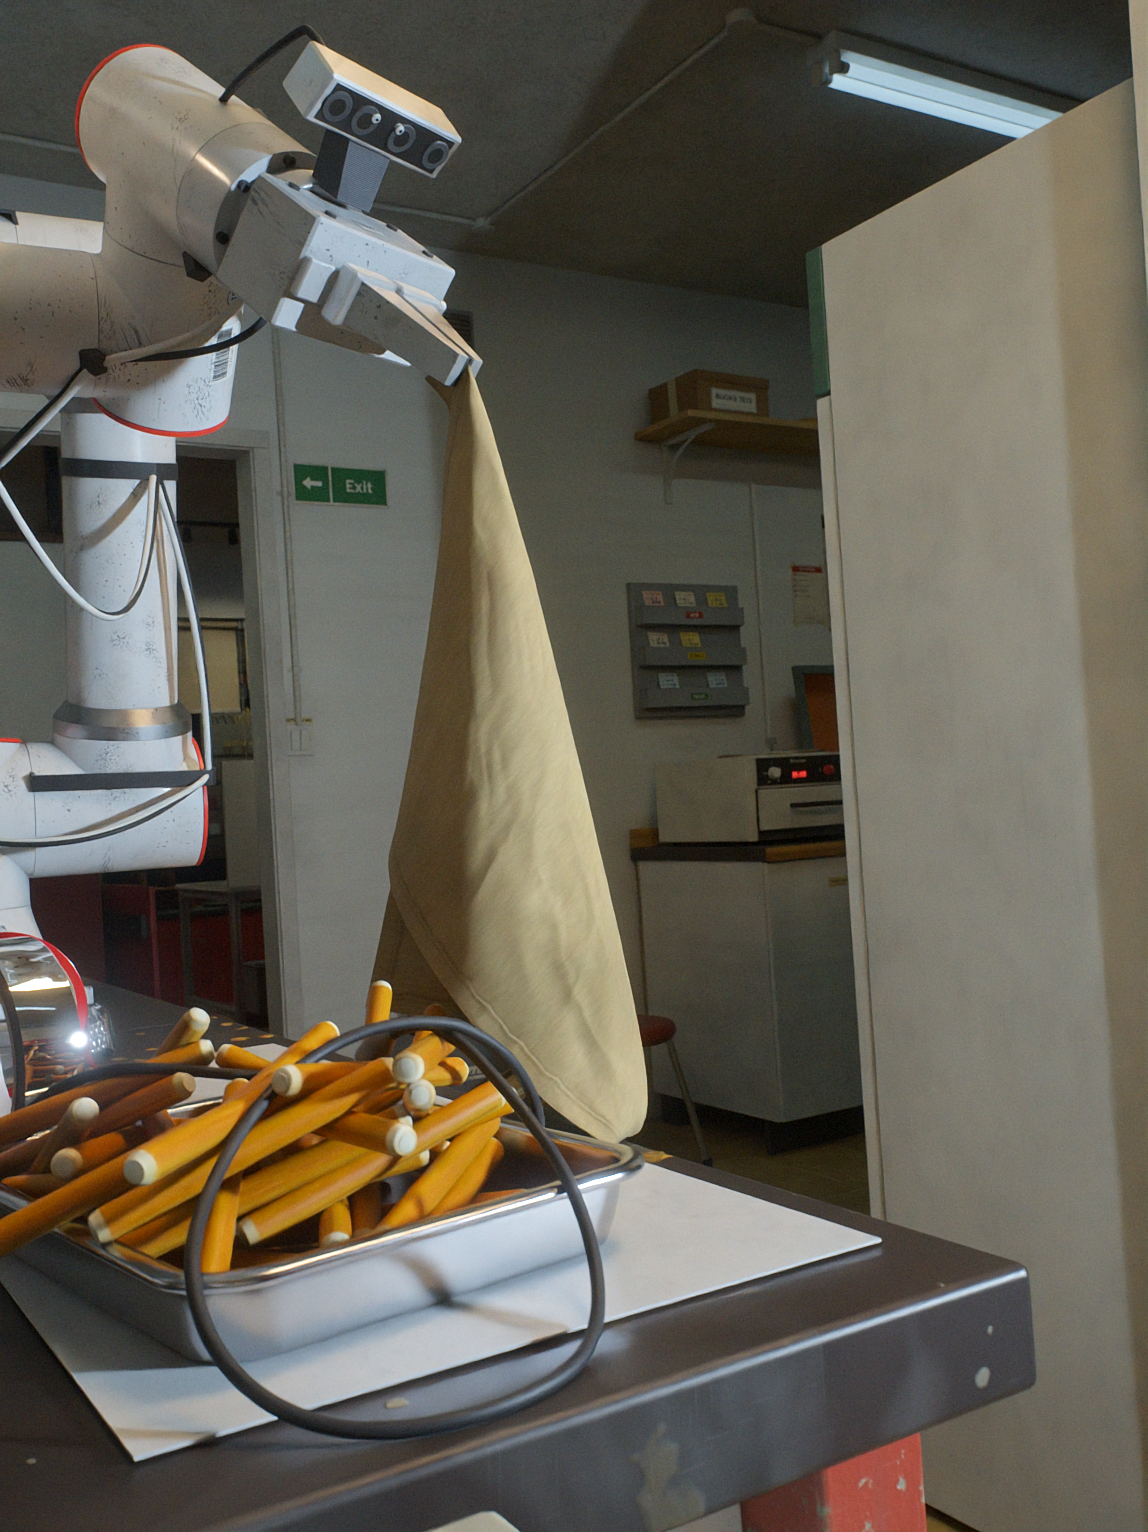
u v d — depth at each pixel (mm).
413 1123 477
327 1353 391
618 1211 506
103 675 1196
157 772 1210
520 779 618
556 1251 450
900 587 2008
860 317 2053
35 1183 496
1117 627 1710
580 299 4645
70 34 3095
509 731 620
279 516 4069
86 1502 319
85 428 1158
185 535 8085
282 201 660
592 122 3635
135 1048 962
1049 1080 1825
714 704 4765
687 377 4551
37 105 3386
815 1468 387
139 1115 513
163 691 1224
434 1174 471
